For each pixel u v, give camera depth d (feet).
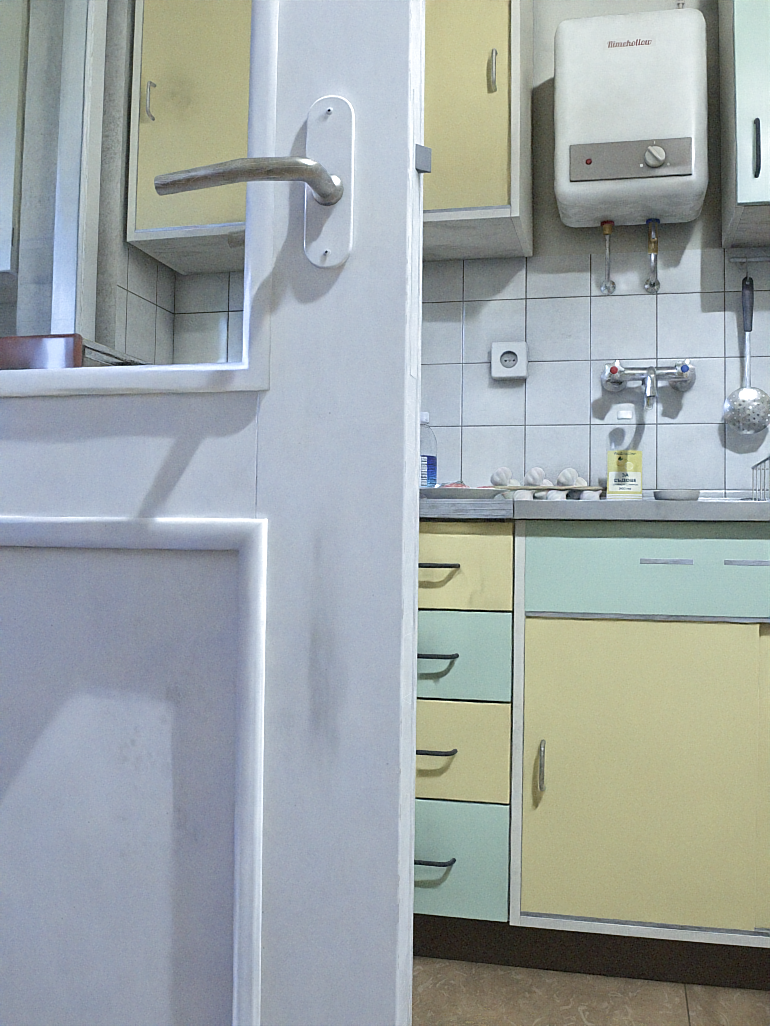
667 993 5.544
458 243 7.392
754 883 5.433
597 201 6.901
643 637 5.623
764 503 5.384
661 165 6.688
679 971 5.682
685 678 5.561
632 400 7.490
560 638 5.731
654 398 7.453
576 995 5.521
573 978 5.744
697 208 7.034
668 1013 5.297
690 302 7.415
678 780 5.549
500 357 7.612
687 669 5.560
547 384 7.643
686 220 7.250
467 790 5.796
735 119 6.445
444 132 6.957
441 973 5.802
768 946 5.382
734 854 5.464
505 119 6.858
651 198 6.814
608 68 6.812
